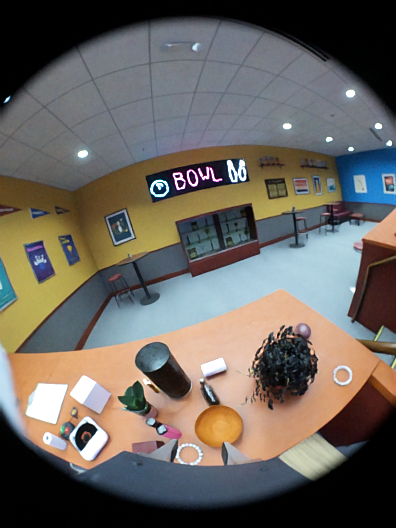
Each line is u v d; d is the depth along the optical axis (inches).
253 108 61.91
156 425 8.09
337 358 10.25
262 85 36.77
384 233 27.88
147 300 124.59
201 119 74.14
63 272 85.49
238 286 109.39
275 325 20.20
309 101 40.35
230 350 18.81
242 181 146.07
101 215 128.79
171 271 160.98
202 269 148.40
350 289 57.99
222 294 105.72
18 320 35.13
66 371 17.41
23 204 48.38
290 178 155.31
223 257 149.16
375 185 101.25
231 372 15.32
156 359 15.01
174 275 162.69
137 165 121.76
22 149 25.05
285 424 6.78
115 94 31.17
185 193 139.65
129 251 145.74
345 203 182.31
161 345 14.40
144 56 15.02
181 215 146.04
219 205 150.25
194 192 141.52
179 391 12.76
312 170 157.35
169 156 125.18
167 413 11.29
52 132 31.48
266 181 150.96
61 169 66.87
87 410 10.51
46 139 32.68
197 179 137.43
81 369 18.38
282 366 9.09
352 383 6.33
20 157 28.13
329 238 136.14
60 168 64.98
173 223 146.84
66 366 18.72
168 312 102.02
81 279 107.46
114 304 135.28
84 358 21.30
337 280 71.07
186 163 130.70
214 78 34.14
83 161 74.93
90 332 93.85
